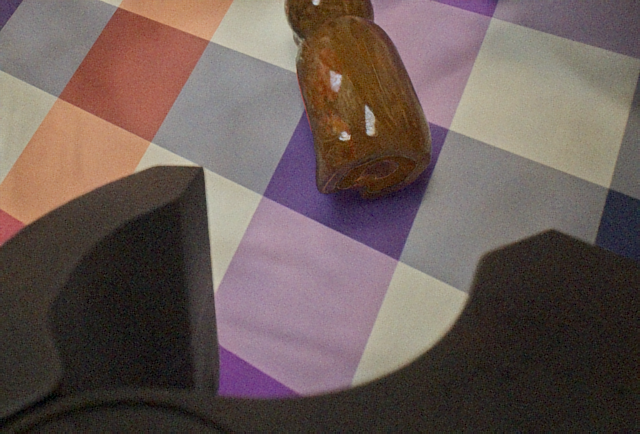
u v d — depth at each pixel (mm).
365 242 316
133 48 414
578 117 322
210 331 159
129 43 417
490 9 365
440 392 75
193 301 142
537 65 341
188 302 138
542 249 111
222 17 409
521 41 350
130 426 73
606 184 302
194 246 144
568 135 318
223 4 415
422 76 354
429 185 322
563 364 79
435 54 359
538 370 78
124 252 119
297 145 351
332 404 74
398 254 309
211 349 160
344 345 294
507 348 82
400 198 323
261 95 373
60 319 98
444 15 371
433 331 288
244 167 352
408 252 308
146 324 126
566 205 302
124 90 399
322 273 313
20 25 450
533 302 93
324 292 308
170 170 151
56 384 81
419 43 365
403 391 75
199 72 392
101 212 124
